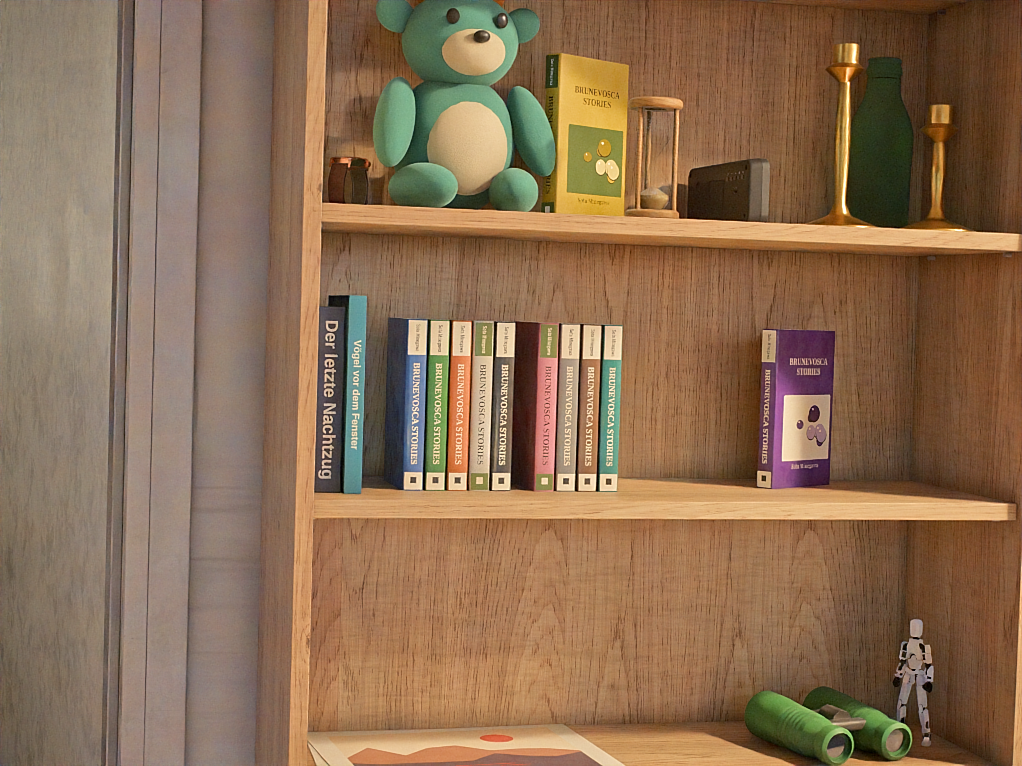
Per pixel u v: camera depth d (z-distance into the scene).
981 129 2.067
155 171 2.015
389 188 1.893
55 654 2.451
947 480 2.128
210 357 2.051
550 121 1.974
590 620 2.131
